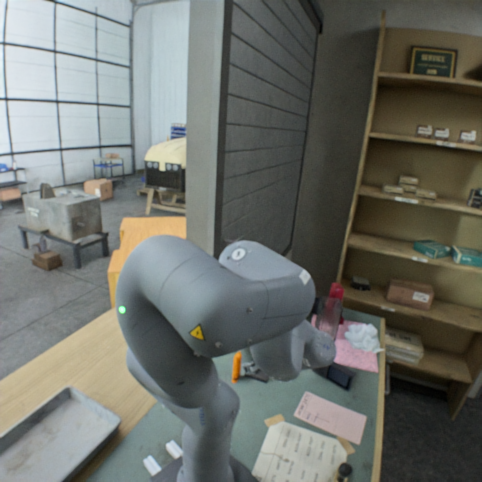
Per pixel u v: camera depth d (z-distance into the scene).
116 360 0.976
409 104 1.634
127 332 0.338
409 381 2.155
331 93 1.805
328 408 0.847
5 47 5.566
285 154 1.412
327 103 1.833
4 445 0.625
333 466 0.679
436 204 1.509
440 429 1.741
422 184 1.736
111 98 8.639
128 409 0.802
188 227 1.101
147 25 9.225
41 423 0.718
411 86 1.577
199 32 0.861
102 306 2.856
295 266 0.371
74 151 7.929
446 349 1.957
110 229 4.910
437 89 1.539
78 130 7.883
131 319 0.338
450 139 1.598
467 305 1.818
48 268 3.406
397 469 1.504
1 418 0.710
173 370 0.348
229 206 0.947
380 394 0.900
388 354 1.895
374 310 2.101
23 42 5.897
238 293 0.272
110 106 8.674
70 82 7.291
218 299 0.263
